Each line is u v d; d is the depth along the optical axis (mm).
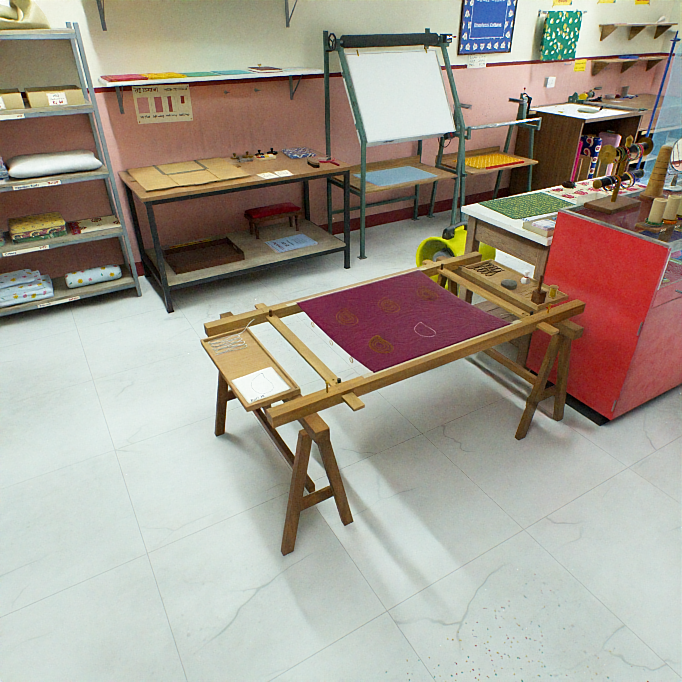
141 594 1735
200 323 3258
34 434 2403
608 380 2290
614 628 1630
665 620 1650
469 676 1514
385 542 1900
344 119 4115
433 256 3477
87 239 3239
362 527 1956
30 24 2676
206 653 1574
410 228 4674
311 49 3743
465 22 4259
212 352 1932
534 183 5072
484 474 2177
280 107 3817
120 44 3157
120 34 3135
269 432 2072
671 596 1718
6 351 3000
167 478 2169
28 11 2706
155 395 2644
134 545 1896
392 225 4744
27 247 3090
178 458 2267
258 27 3502
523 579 1773
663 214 2018
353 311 2129
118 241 3666
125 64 3216
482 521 1976
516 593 1730
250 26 3474
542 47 4672
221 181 3236
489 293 2281
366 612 1678
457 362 2876
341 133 4156
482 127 4267
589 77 5253
